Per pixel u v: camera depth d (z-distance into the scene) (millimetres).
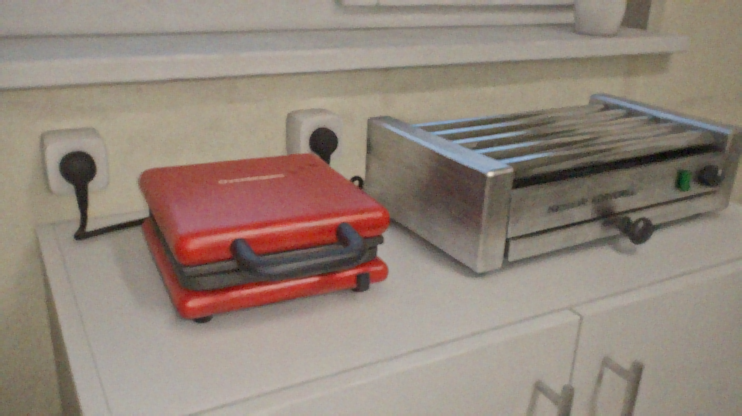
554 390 685
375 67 917
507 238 726
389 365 575
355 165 1007
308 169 748
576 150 779
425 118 1040
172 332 605
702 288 756
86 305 643
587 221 779
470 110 1078
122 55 767
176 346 585
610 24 1129
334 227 630
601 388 725
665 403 802
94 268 714
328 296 678
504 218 704
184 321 623
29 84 720
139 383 535
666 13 1220
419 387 587
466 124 891
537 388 661
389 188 838
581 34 1152
